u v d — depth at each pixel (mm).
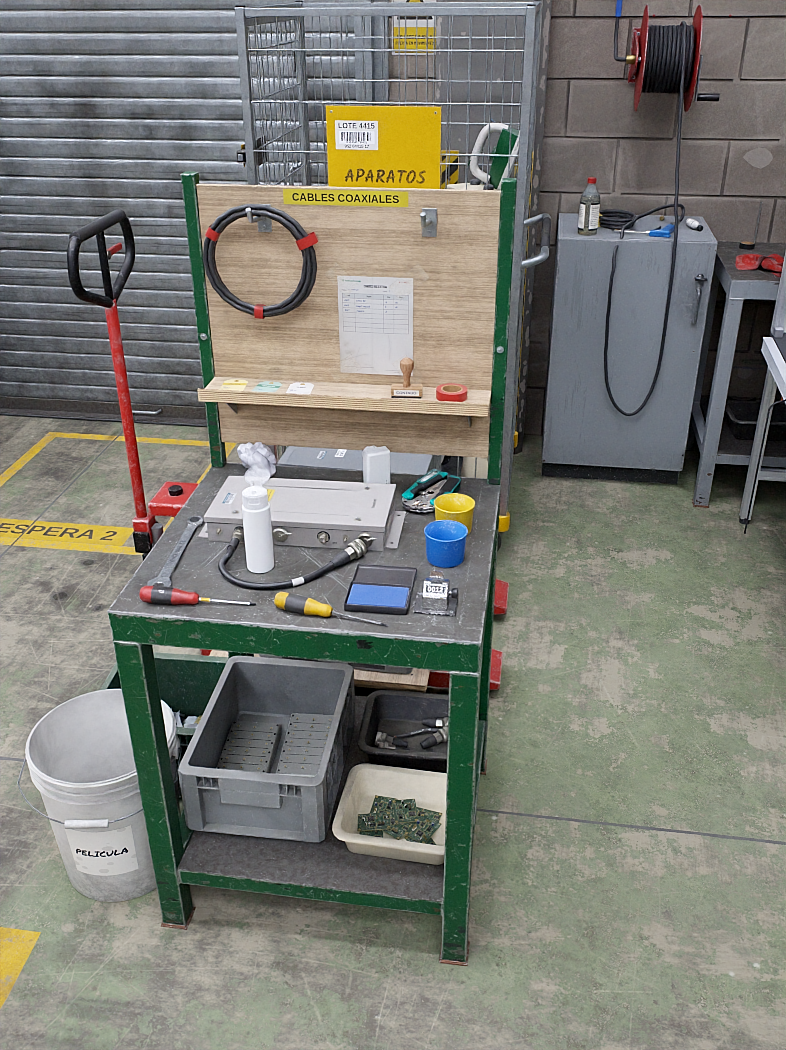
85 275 4145
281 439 2103
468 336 1928
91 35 3676
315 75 3623
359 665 2568
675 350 3529
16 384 4453
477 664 1601
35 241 4106
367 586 1703
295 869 1966
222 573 1749
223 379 2038
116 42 3673
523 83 2582
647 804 2349
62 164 3929
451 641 1587
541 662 2840
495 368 1947
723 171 3633
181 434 4289
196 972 1958
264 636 1640
